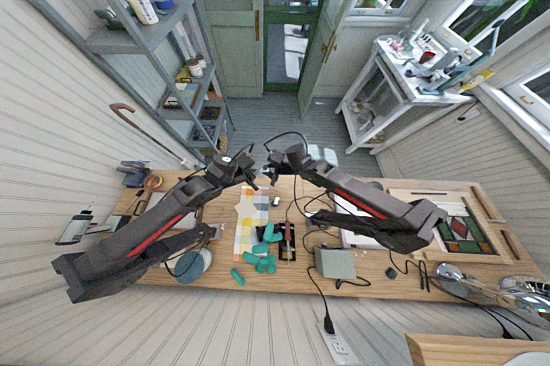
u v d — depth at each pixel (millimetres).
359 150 1834
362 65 1854
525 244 756
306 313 429
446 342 170
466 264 549
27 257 439
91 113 580
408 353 311
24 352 274
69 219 530
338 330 368
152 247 288
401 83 1061
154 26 582
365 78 1814
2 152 389
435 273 530
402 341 343
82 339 307
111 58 643
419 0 1289
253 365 270
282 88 2325
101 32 558
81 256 179
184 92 947
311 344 322
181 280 446
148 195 657
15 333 314
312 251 571
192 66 973
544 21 726
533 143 730
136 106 777
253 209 640
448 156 1093
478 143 942
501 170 845
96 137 601
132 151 766
